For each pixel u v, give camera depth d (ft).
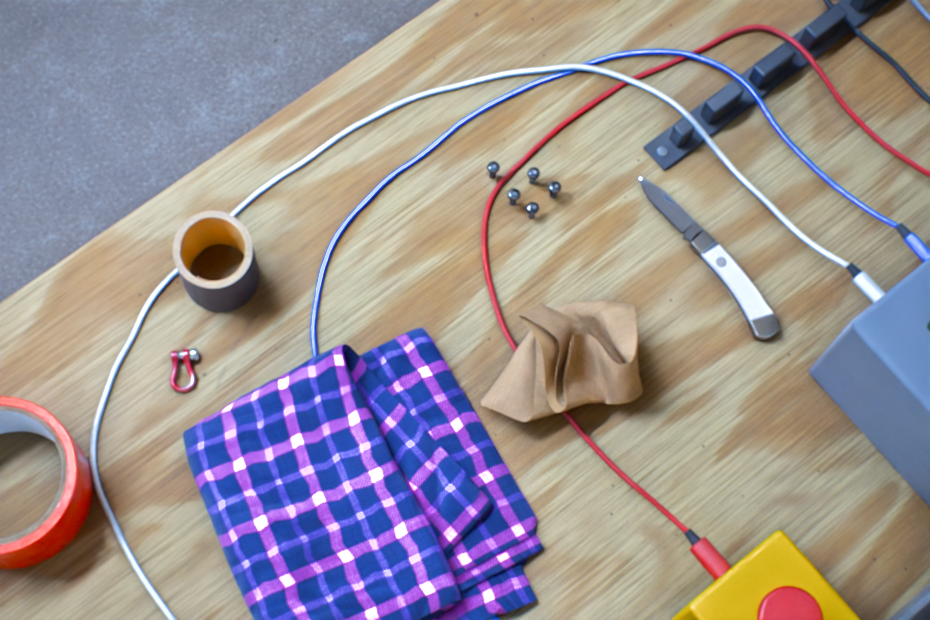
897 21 3.811
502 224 3.605
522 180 3.643
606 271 3.575
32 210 6.747
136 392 3.449
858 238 3.621
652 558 3.363
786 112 3.721
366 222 3.597
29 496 3.366
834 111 3.726
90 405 3.436
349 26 7.085
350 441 3.349
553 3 3.798
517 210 3.618
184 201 3.600
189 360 3.454
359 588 3.265
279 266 3.555
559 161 3.661
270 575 3.244
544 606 3.323
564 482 3.412
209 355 3.481
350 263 3.563
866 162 3.685
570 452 3.434
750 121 3.710
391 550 3.286
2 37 7.014
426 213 3.608
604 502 3.400
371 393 3.403
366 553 3.288
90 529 3.347
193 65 6.997
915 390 3.128
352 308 3.528
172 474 3.391
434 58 3.739
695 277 3.577
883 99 3.740
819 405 3.487
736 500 3.410
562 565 3.353
